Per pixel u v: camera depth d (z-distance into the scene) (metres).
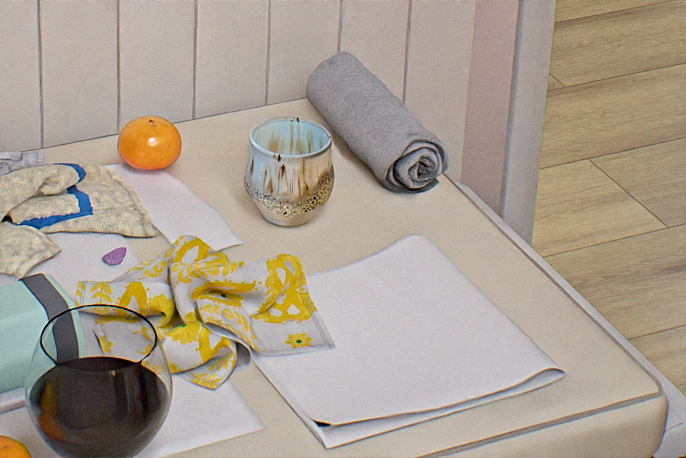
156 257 1.996
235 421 1.765
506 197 2.596
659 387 1.844
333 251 2.022
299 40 2.369
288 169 2.013
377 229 2.061
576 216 3.393
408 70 2.455
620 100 3.773
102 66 2.271
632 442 1.829
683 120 3.708
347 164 2.179
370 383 1.816
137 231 2.029
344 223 2.071
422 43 2.447
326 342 1.871
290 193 2.021
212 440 1.740
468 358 1.832
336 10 2.373
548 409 1.800
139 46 2.281
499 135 2.565
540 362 1.822
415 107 2.484
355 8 2.384
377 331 1.890
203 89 2.342
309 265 1.998
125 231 2.029
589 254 3.286
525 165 2.585
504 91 2.538
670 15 4.113
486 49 2.498
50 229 2.027
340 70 2.238
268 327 1.889
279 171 2.016
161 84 2.315
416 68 2.459
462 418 1.780
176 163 2.173
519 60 2.509
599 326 1.928
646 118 3.712
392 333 1.886
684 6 4.153
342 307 1.925
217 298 1.887
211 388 1.803
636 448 1.835
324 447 1.740
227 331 1.841
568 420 1.796
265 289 1.896
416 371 1.829
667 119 3.710
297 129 2.084
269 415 1.777
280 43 2.360
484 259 2.016
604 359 1.868
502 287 1.971
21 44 2.216
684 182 3.504
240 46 2.338
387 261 1.987
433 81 2.479
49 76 2.248
